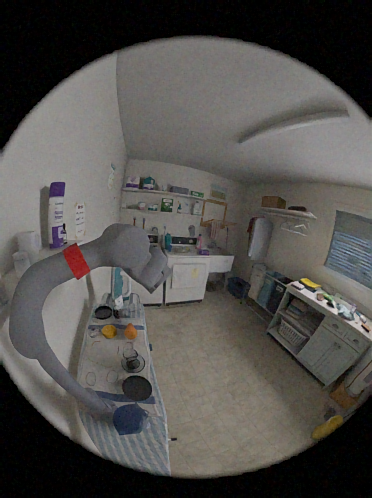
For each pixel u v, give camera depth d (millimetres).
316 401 417
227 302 2500
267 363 1186
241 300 2468
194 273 2070
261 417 509
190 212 2567
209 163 1924
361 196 675
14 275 101
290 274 1910
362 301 716
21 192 109
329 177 978
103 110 344
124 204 1870
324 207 1287
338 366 521
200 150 1484
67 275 117
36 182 167
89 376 275
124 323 639
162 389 839
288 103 319
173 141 1271
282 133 699
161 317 1870
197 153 1592
